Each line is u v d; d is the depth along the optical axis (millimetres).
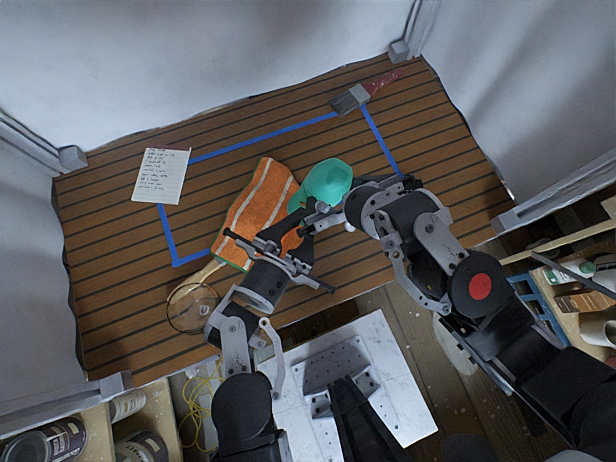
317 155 755
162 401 1111
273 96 808
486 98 699
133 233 694
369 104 801
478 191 727
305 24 674
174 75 670
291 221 463
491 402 1218
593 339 966
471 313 300
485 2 614
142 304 647
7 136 596
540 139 611
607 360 980
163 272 667
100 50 565
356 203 364
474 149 761
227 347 353
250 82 767
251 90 792
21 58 532
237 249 666
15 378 476
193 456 1162
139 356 616
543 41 530
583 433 188
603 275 995
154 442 1029
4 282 518
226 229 445
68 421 755
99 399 557
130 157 752
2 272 518
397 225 288
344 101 784
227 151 758
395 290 1350
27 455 662
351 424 434
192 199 719
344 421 489
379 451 320
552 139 586
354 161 750
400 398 795
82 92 631
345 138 770
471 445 212
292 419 780
